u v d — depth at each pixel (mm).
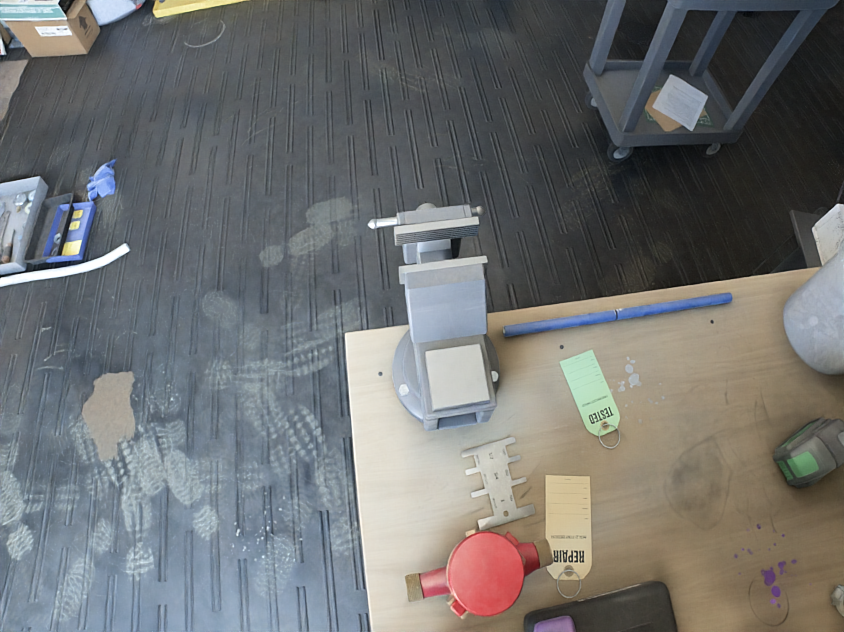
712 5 1356
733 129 1900
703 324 757
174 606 1328
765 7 1376
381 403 700
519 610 583
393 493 647
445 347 612
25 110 2257
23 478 1470
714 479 651
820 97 2362
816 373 720
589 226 1933
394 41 2421
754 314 766
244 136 2130
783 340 745
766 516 626
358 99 2226
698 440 676
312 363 1677
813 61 2500
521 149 2101
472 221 633
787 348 739
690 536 618
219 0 2581
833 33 2627
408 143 2105
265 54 2387
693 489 646
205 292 1789
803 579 589
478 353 598
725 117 1994
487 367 601
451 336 617
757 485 645
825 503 632
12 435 1532
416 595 547
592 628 530
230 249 1871
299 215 1939
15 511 1423
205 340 1707
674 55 2451
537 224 1931
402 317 1754
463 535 625
